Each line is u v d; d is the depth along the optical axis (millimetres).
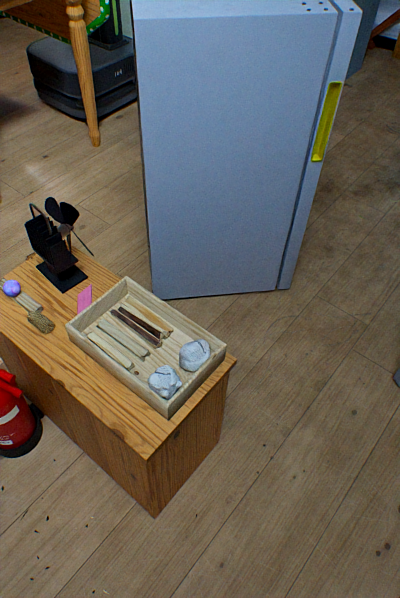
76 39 1753
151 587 1031
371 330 1481
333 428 1271
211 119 1065
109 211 1831
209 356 899
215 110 1050
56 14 1906
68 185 1933
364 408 1310
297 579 1044
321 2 952
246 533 1102
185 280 1472
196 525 1112
